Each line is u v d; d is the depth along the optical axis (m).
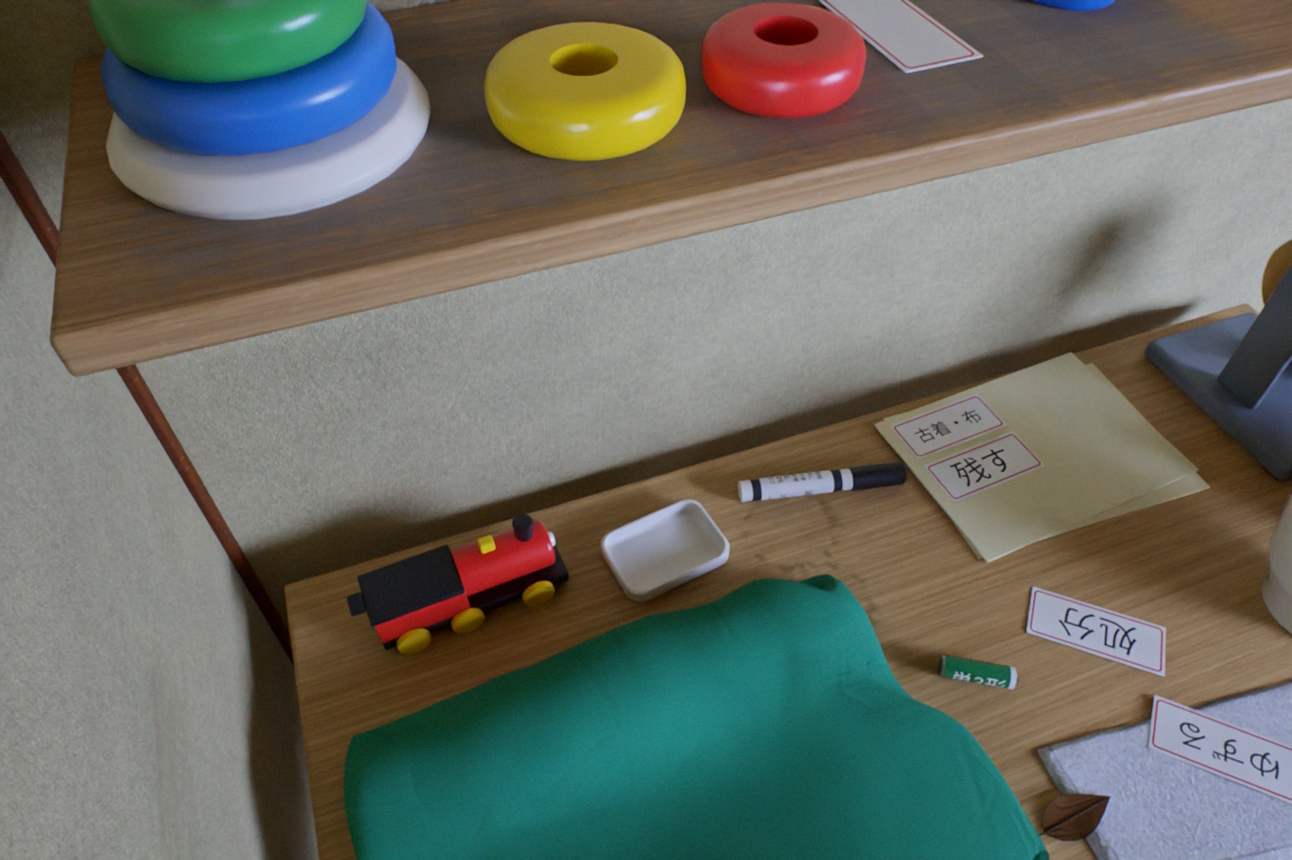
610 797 0.544
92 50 0.412
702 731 0.559
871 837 0.522
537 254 0.329
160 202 0.326
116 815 0.363
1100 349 0.836
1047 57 0.410
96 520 0.429
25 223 0.444
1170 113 0.397
